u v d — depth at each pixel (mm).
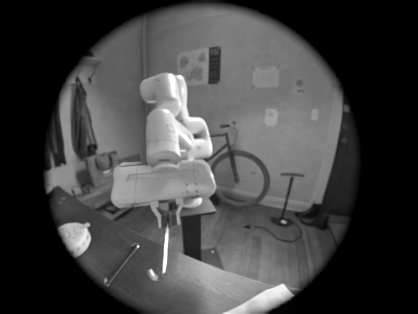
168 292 248
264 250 1189
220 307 221
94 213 469
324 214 1356
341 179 1415
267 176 1424
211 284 266
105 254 318
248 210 1753
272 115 1539
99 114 1536
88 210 482
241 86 1584
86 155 1420
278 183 1734
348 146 1296
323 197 1547
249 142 1737
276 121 1544
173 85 472
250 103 1602
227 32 1449
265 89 1492
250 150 1761
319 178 1493
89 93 1378
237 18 1350
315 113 1352
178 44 1713
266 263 1065
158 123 311
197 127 636
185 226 705
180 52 1738
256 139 1693
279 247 1206
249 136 1716
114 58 1551
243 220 1581
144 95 492
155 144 286
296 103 1407
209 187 282
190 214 622
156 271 290
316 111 1342
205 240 1321
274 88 1452
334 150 1355
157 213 246
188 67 1757
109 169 1437
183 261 318
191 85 1819
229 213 1703
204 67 1679
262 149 1698
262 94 1521
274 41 1297
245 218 1613
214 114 1812
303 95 1336
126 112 1882
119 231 399
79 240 308
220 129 1838
